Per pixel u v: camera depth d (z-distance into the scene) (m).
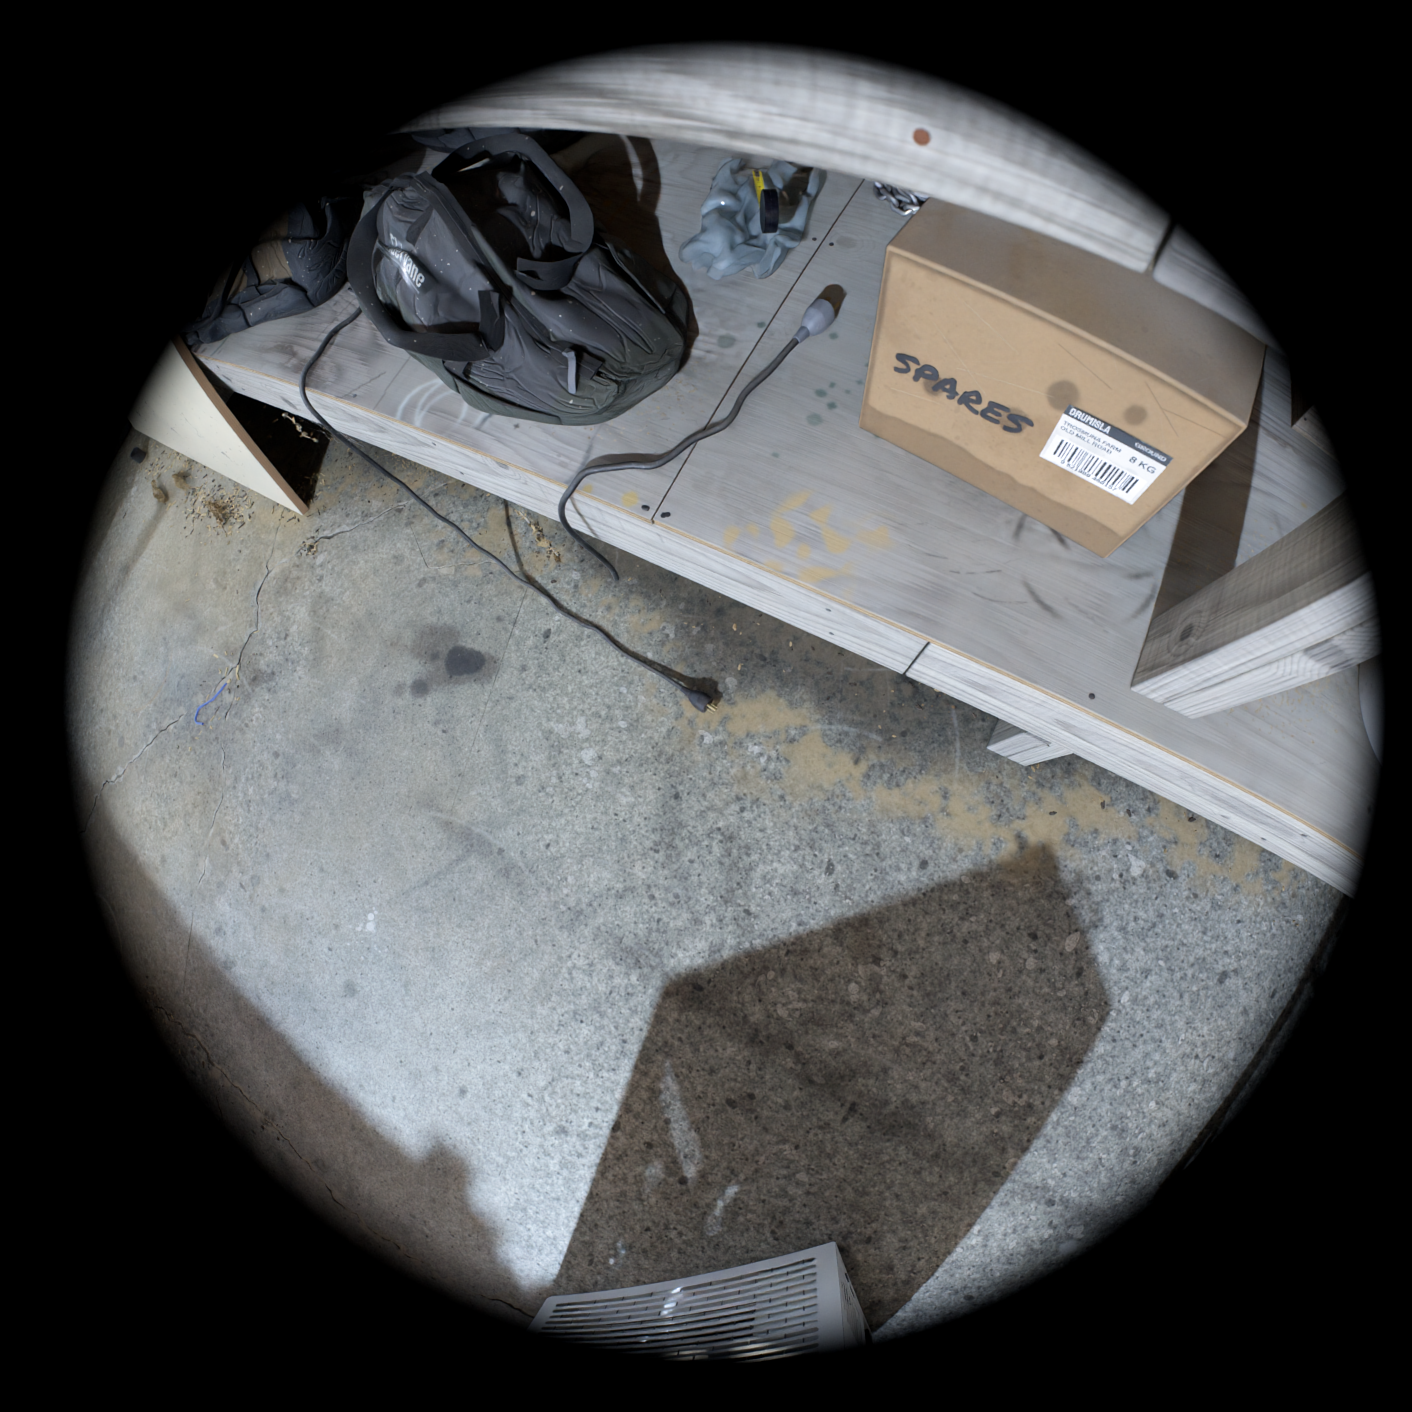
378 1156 0.964
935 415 0.574
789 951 0.978
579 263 0.664
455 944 1.040
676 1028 0.969
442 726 1.136
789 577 0.635
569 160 0.839
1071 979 0.916
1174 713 0.558
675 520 0.664
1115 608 0.588
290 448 1.352
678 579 1.149
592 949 1.013
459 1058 0.993
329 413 0.872
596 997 0.994
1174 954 0.902
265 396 0.949
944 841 0.989
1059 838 0.968
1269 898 0.898
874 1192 0.875
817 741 1.050
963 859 0.980
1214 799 0.602
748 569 0.671
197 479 1.380
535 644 1.152
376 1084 0.996
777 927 0.989
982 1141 0.875
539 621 1.162
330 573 1.248
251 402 1.416
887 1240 0.853
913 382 0.552
